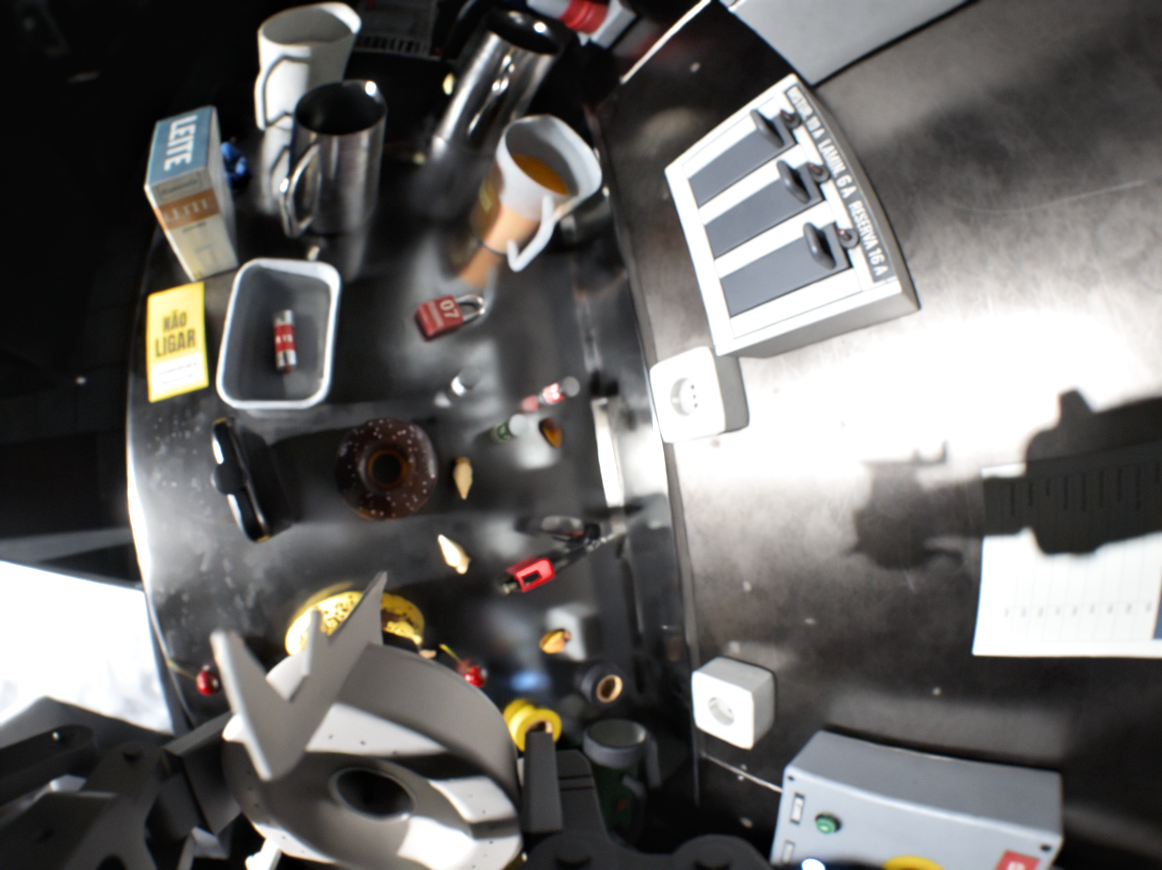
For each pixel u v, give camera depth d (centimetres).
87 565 55.8
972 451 19.1
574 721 44.1
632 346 46.4
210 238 24.1
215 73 80.0
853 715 26.1
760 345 27.9
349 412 36.4
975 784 11.9
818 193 20.2
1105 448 9.7
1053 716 9.6
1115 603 7.6
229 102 28.0
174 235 20.4
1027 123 9.0
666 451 44.7
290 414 33.2
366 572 35.1
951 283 18.8
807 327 23.9
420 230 42.7
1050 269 11.7
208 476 27.9
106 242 63.4
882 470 25.5
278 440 32.2
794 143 20.5
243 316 29.3
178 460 26.2
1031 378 14.6
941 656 20.1
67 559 50.8
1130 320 7.0
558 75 55.4
